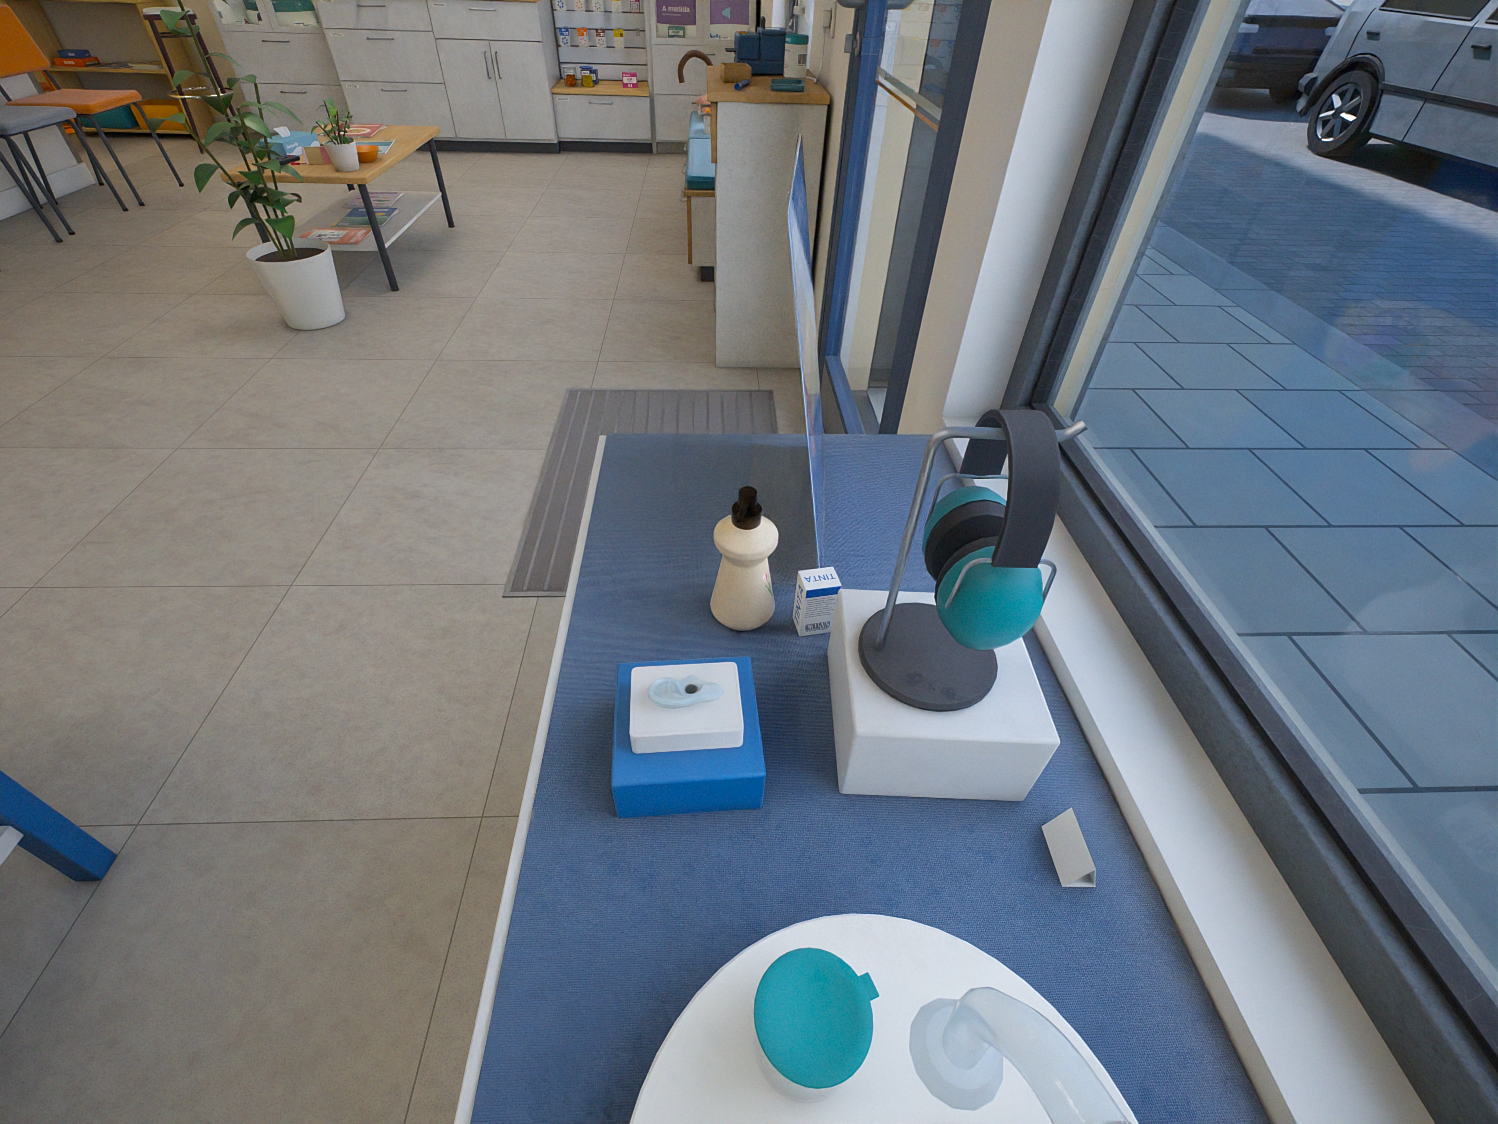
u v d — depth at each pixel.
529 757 1.298
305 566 1.670
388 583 1.635
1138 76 0.739
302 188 4.103
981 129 0.919
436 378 2.396
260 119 2.280
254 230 3.510
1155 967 0.516
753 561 0.682
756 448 1.034
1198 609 0.694
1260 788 0.569
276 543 1.730
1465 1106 0.416
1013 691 0.582
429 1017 0.982
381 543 1.741
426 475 1.965
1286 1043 0.465
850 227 1.873
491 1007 0.488
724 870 0.561
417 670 1.444
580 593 0.794
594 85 4.823
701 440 1.046
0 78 3.528
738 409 2.289
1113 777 0.628
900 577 0.537
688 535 0.877
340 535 1.760
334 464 1.993
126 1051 0.943
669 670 0.606
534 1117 0.440
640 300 2.969
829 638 0.753
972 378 1.037
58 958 1.025
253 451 2.030
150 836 1.166
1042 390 0.991
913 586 0.819
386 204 3.289
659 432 2.167
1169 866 0.554
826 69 2.086
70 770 1.252
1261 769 0.569
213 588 1.606
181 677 1.414
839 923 0.483
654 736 0.556
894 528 0.900
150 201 3.827
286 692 1.393
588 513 0.912
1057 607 0.771
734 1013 0.441
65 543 1.708
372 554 1.709
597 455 1.015
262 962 1.029
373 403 2.257
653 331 2.736
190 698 1.376
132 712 1.348
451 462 2.017
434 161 3.419
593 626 0.757
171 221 3.579
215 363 2.432
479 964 1.035
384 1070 0.935
